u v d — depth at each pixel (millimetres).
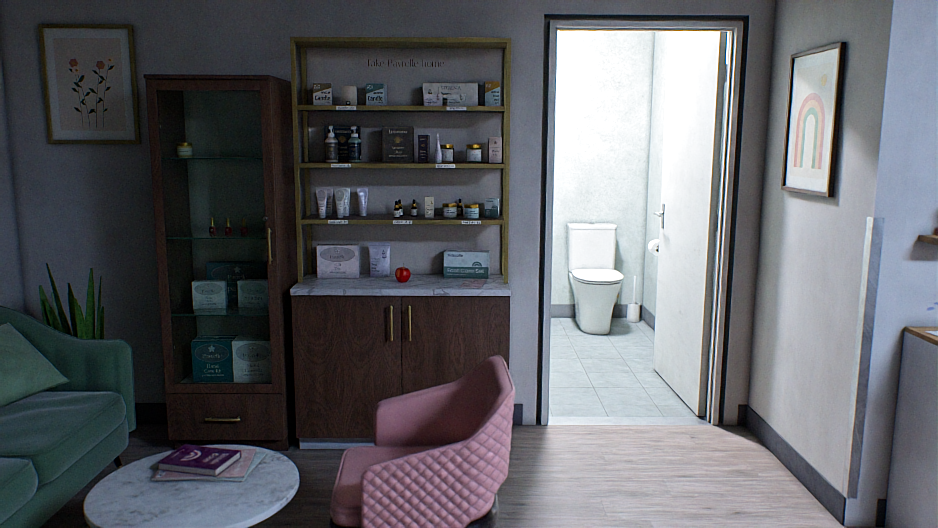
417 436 2534
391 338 3429
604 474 3369
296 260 3769
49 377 3039
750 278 3821
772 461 3513
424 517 2087
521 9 3596
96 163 3707
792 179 3373
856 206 2843
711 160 3842
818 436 3143
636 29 3647
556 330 5876
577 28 3645
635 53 5939
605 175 6099
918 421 2699
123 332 3851
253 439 3528
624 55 5941
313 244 3775
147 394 3908
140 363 3879
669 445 3690
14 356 2969
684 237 4268
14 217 3731
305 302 3440
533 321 3853
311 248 3767
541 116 3680
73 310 3622
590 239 5996
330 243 3774
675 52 4424
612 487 3244
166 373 3472
